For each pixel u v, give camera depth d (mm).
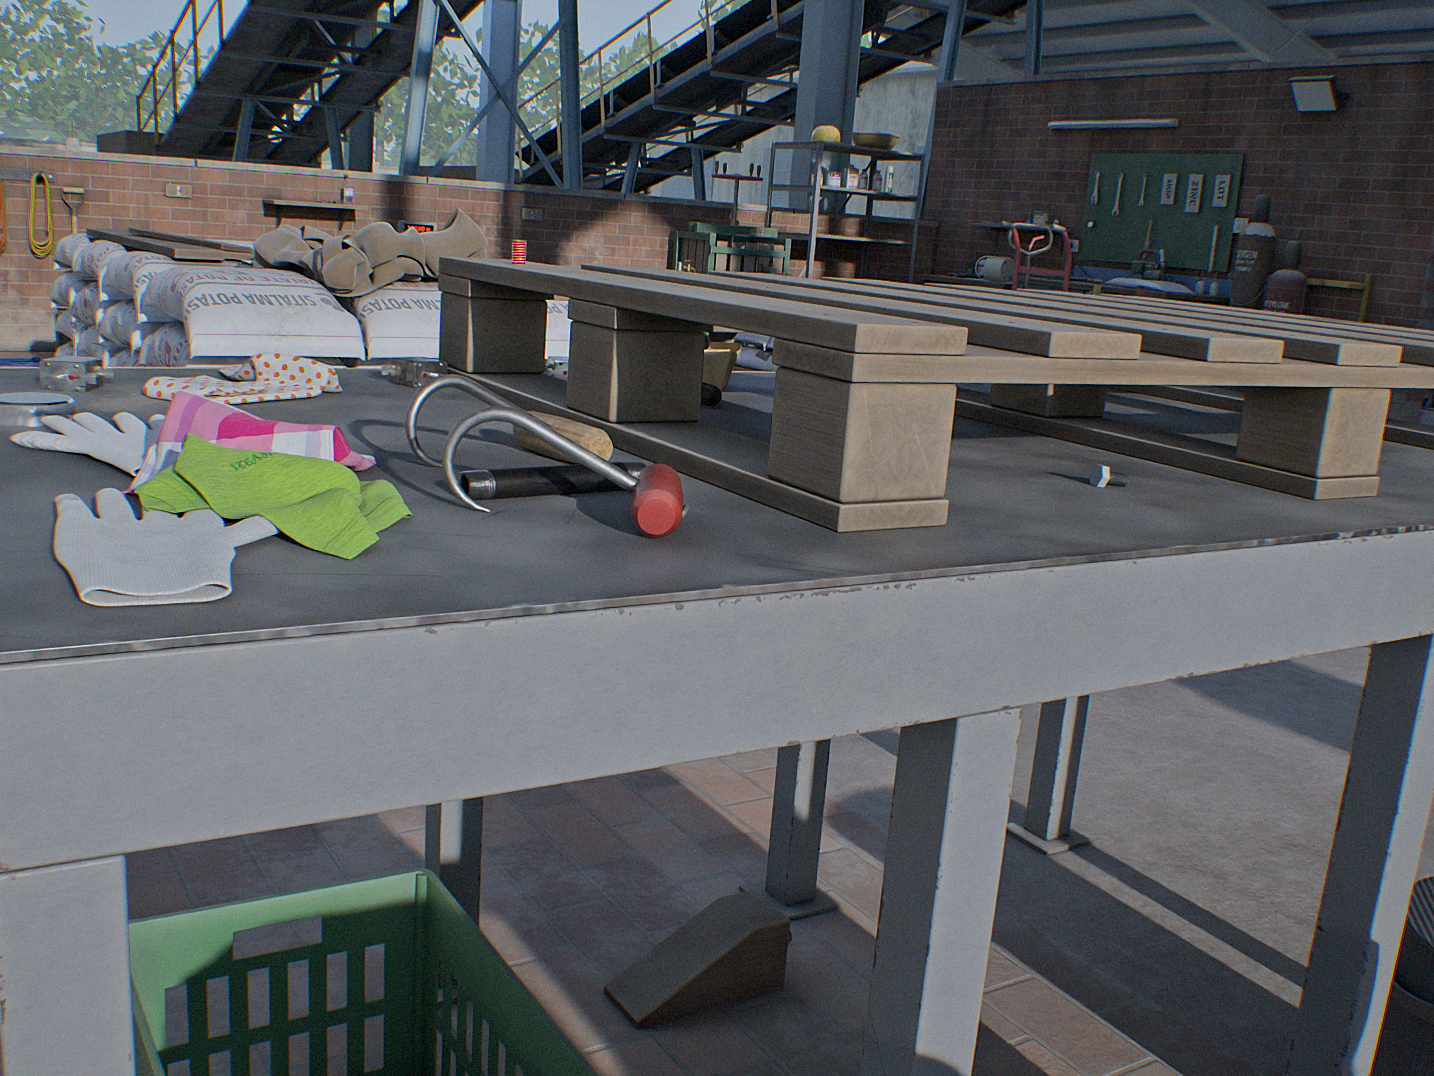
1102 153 10208
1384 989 1316
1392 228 8258
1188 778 2819
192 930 1446
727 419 1451
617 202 10176
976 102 11335
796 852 2128
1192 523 1075
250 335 3584
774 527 942
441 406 1389
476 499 949
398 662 679
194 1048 1477
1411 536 1148
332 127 15464
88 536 730
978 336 1071
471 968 1465
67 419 1068
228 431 932
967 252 11542
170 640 616
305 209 8982
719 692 790
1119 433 1437
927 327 939
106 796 616
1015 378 994
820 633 820
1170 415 1824
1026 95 10840
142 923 1414
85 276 5682
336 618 663
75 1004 630
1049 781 2433
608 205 10143
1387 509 1215
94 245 5298
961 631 883
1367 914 1278
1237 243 9235
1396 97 8173
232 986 1485
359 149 22505
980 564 880
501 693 714
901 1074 975
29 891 607
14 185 8030
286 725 655
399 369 1526
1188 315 1558
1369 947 1279
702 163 18071
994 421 1581
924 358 943
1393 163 8222
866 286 1617
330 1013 1557
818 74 11285
